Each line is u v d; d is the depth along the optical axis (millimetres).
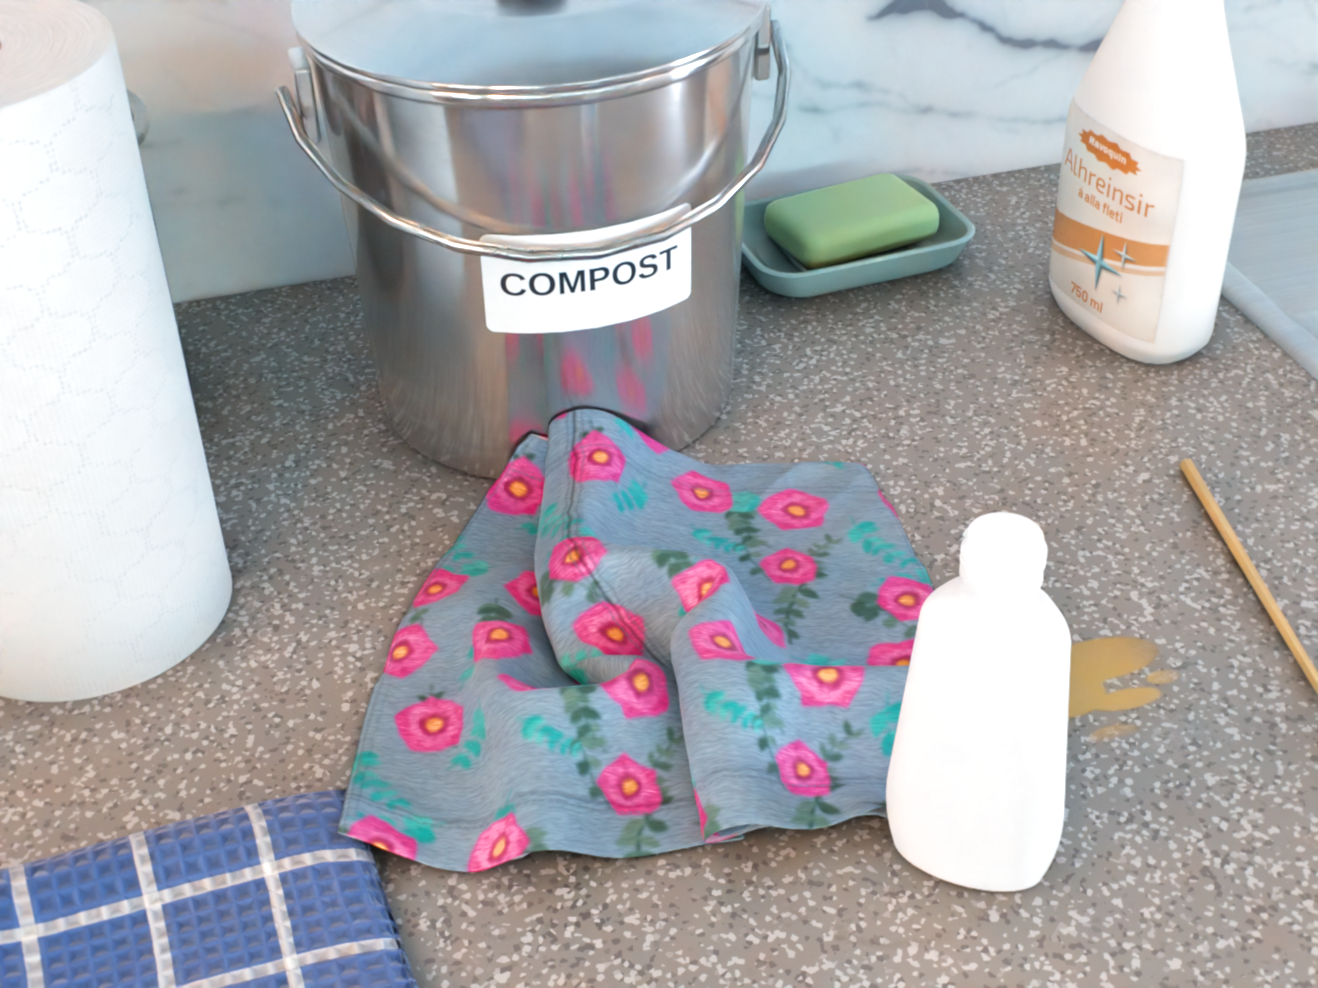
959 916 558
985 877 560
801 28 900
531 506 733
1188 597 682
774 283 860
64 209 549
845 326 851
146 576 635
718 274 733
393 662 658
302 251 891
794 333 847
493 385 719
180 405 629
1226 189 762
